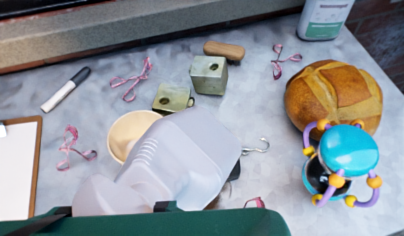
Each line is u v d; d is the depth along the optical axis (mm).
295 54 794
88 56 813
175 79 750
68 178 614
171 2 729
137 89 732
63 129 672
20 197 588
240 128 682
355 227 575
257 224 158
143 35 752
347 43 825
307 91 624
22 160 627
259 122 691
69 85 713
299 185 615
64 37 690
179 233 155
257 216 168
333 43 824
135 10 712
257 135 673
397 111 713
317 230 571
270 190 609
